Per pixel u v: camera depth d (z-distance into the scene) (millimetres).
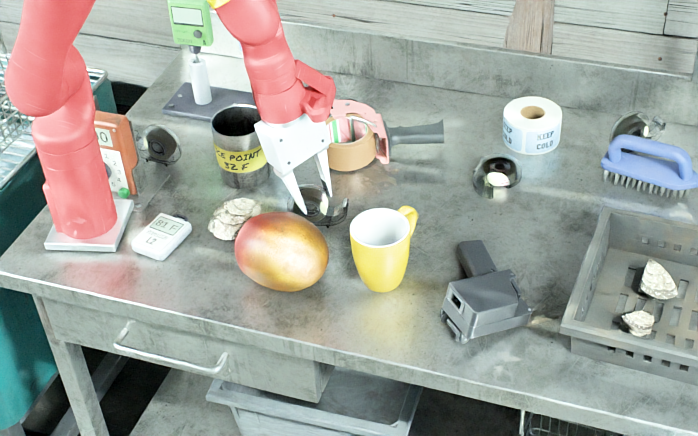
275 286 1541
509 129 1818
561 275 1594
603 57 1955
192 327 1584
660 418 1380
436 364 1472
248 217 1702
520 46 1984
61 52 1439
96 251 1693
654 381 1428
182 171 1843
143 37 2311
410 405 1975
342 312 1559
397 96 1985
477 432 2128
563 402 1409
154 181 1819
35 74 1465
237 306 1580
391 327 1530
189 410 2212
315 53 2046
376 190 1774
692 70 1911
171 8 1851
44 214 1772
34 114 1521
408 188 1773
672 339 1484
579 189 1747
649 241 1594
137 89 2418
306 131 1569
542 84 1914
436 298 1571
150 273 1646
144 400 2563
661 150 1683
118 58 2377
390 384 2228
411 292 1583
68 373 1864
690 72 1915
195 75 1936
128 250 1691
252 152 1744
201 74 1936
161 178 1825
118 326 1698
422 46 1951
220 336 1575
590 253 1526
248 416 2068
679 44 1887
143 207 1767
